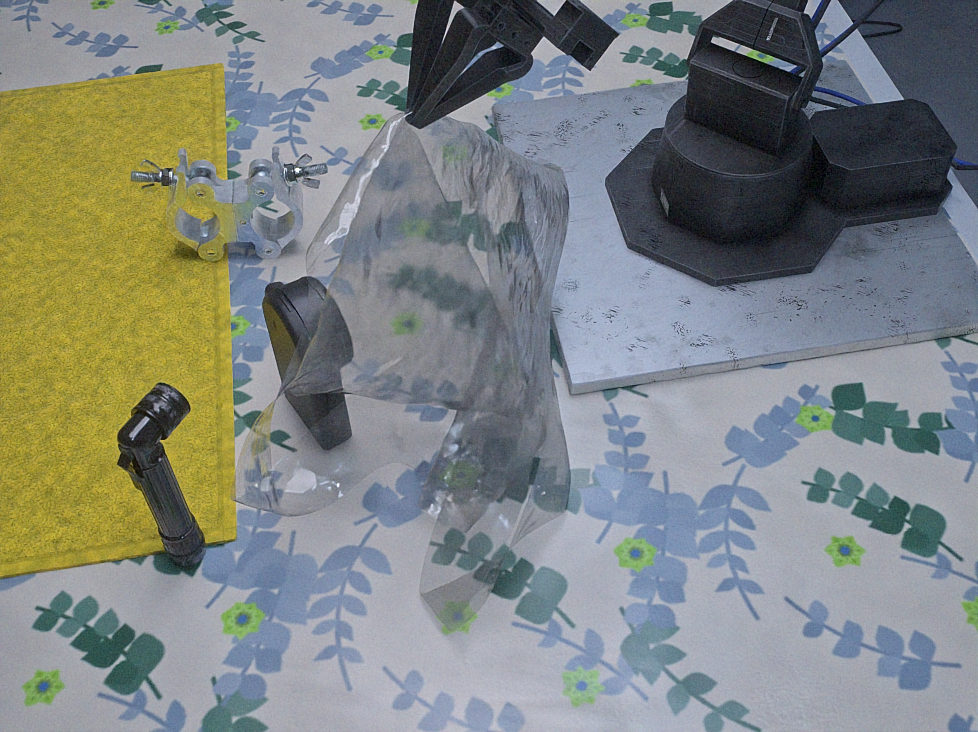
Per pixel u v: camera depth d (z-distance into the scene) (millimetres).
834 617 776
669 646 766
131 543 825
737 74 917
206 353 941
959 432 873
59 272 1008
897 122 1009
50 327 965
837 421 883
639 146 1068
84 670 766
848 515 828
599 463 864
